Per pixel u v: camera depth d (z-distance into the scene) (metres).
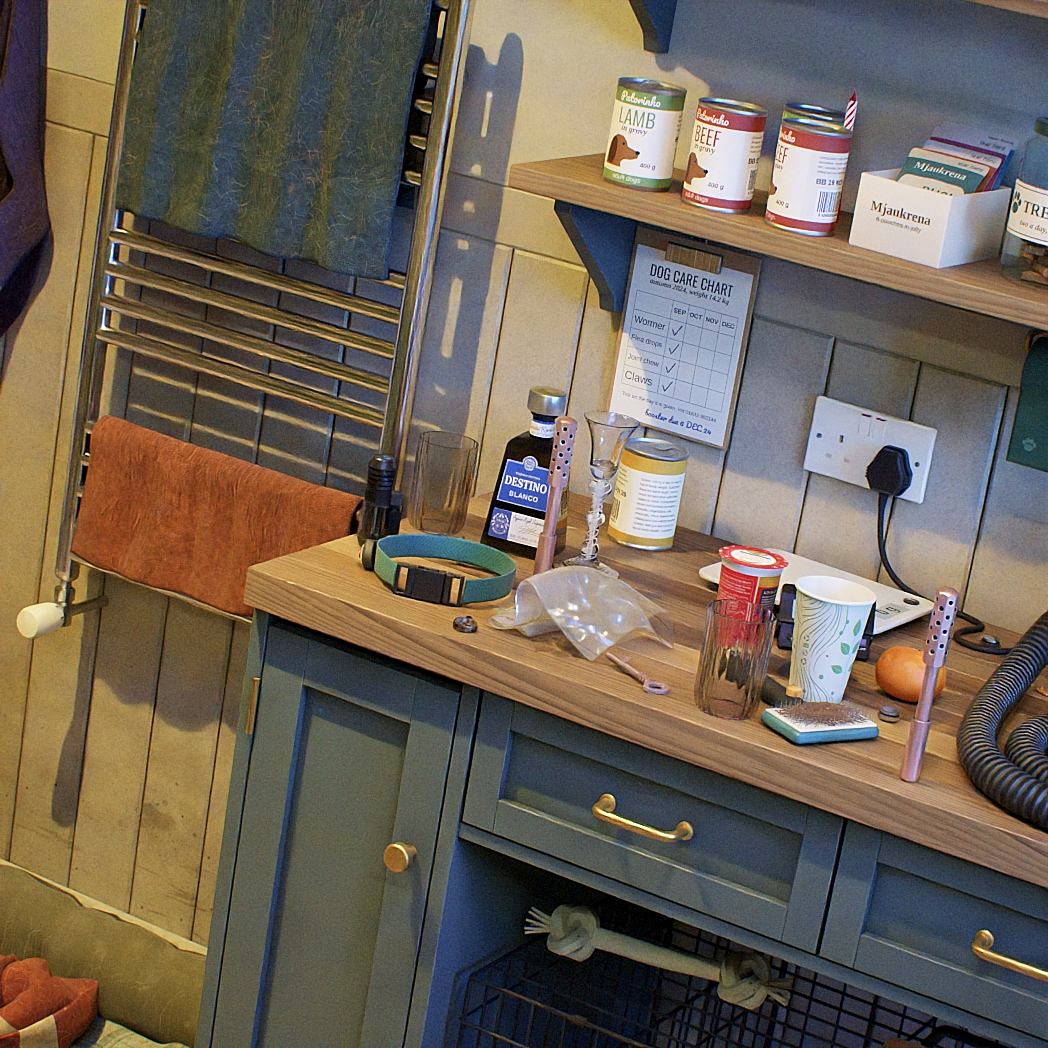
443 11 3.314
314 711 3.000
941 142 3.075
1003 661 2.954
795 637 2.846
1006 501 3.172
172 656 3.782
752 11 3.226
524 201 3.411
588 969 3.050
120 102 3.553
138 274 3.584
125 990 3.734
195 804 3.804
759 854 2.767
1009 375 3.146
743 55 3.241
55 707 3.897
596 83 3.338
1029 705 2.950
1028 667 2.943
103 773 3.874
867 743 2.763
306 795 3.023
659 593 3.112
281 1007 3.087
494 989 3.106
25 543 3.876
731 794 2.759
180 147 3.516
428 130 3.343
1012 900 2.631
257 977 3.082
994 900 2.640
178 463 3.587
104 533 3.656
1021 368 3.138
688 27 3.269
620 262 3.325
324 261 3.416
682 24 3.272
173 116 3.509
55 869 3.946
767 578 2.882
